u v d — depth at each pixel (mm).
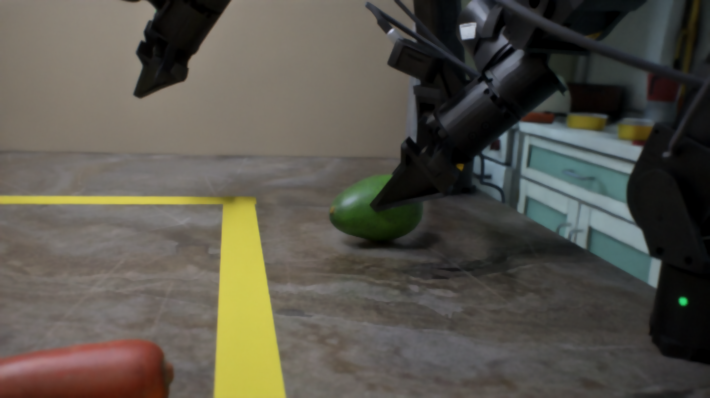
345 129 1133
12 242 561
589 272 557
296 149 1124
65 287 462
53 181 821
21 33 994
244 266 527
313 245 596
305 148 1127
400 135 1156
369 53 1109
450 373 362
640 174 410
